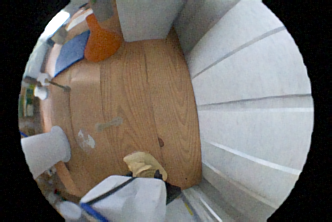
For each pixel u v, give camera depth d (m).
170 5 0.091
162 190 0.088
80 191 0.146
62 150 0.126
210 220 0.161
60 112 0.148
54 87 0.133
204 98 0.214
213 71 0.168
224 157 0.165
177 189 0.109
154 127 0.221
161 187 0.094
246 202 0.067
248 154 0.108
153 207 0.054
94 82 0.182
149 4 0.082
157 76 0.222
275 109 0.057
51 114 0.133
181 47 0.238
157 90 0.222
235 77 0.114
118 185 0.082
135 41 0.204
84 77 0.172
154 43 0.218
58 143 0.117
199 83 0.220
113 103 0.197
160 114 0.224
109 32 0.140
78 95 0.169
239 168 0.118
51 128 0.131
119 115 0.201
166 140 0.228
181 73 0.237
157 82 0.222
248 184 0.085
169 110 0.230
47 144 0.071
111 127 0.196
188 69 0.252
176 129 0.235
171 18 0.135
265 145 0.071
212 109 0.202
